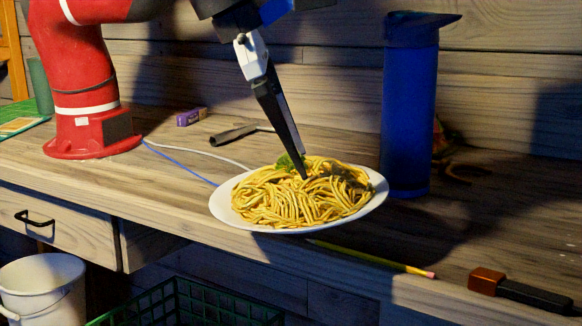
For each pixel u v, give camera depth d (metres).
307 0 0.764
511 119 1.126
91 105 1.366
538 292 0.698
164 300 1.754
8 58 2.179
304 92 1.409
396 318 0.838
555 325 0.673
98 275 2.304
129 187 1.185
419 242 0.867
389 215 0.956
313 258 0.873
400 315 0.833
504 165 1.089
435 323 0.800
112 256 1.259
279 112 0.786
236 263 1.783
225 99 1.576
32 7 1.258
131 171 1.268
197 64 1.606
